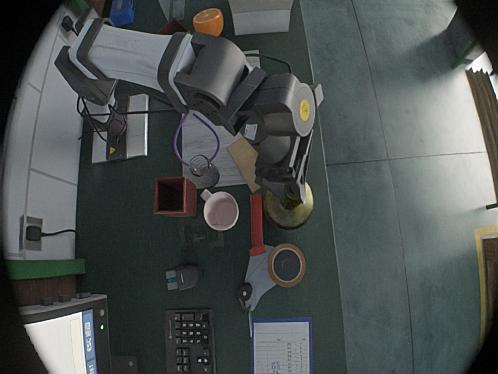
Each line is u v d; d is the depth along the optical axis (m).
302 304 0.604
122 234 0.653
